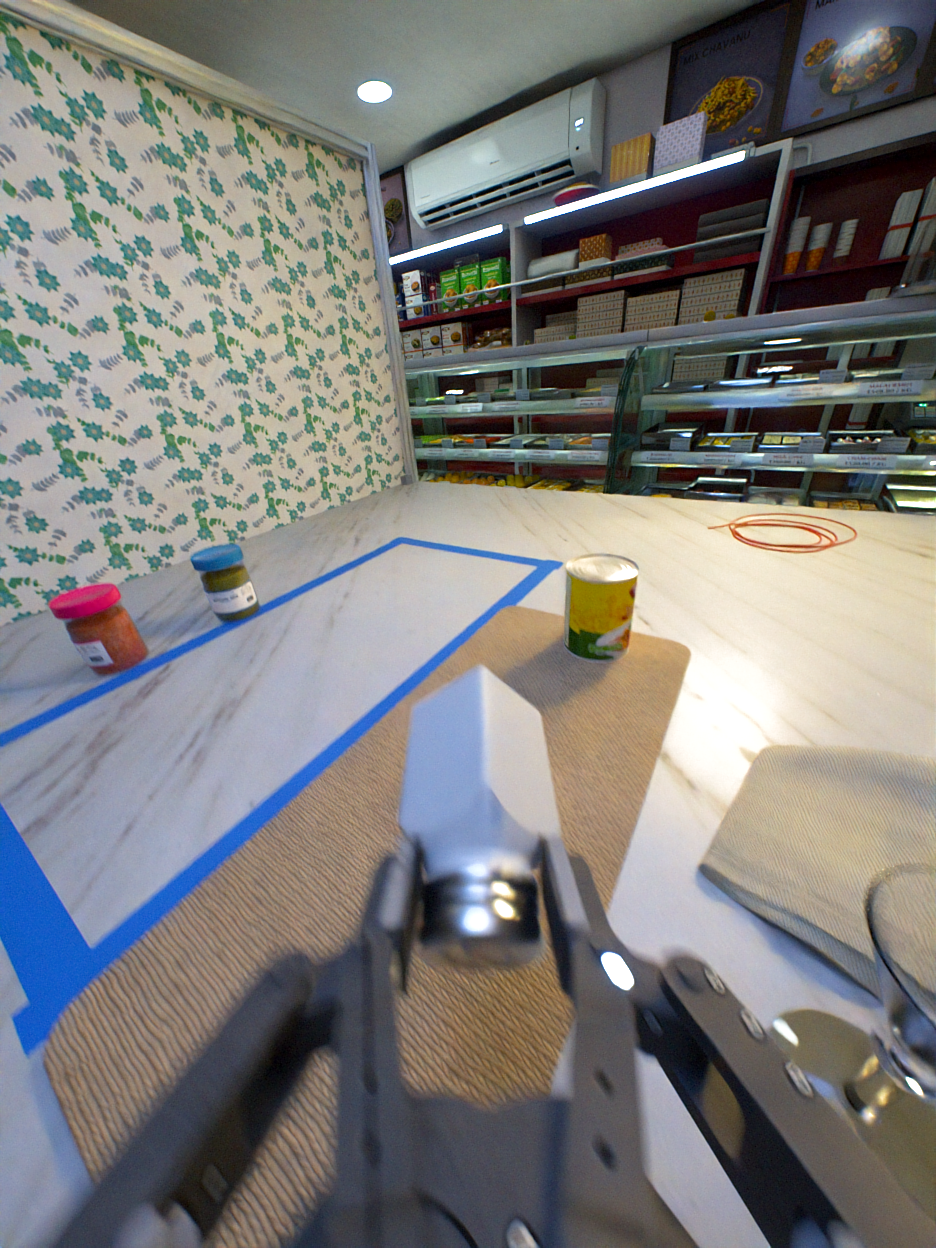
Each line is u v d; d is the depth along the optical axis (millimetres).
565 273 2602
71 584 765
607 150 2561
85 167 669
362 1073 75
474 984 237
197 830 341
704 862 278
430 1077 207
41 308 663
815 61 2023
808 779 314
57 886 311
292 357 1010
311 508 1144
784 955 240
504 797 143
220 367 888
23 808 375
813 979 230
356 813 337
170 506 868
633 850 298
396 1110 70
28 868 324
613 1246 55
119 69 676
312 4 1820
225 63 2095
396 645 555
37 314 661
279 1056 96
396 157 3130
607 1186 61
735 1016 87
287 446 1049
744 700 416
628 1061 76
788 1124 71
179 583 809
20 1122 208
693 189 2327
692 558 712
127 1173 67
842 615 529
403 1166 64
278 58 2096
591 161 2507
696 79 2251
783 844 279
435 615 616
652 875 283
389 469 1349
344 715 446
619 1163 64
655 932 255
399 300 3352
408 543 896
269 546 959
